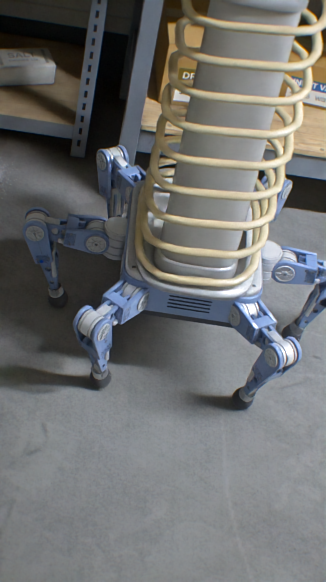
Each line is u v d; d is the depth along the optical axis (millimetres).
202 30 3064
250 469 2606
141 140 3067
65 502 2465
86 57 3090
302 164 3102
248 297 2591
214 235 2511
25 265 2955
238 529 2486
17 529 2399
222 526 2485
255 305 2604
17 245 3003
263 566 2430
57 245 3027
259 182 2637
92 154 3321
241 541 2466
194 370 2792
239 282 2540
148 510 2484
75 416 2634
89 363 2754
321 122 3164
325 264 2748
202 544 2445
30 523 2414
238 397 2698
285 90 3188
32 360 2732
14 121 3226
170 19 3077
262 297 3011
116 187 2893
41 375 2704
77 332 2527
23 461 2523
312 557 2466
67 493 2482
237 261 2603
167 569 2388
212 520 2492
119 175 2866
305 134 3112
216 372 2799
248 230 2710
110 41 3516
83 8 3449
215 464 2601
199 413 2699
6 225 3051
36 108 3258
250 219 2740
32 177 3206
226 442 2650
